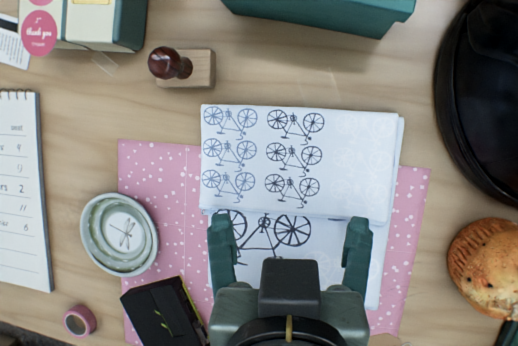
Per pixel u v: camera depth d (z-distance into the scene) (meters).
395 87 0.308
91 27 0.293
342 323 0.177
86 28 0.294
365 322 0.178
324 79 0.318
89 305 0.414
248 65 0.328
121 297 0.371
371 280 0.331
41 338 1.659
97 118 0.365
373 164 0.308
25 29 0.304
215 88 0.337
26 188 0.389
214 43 0.329
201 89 0.339
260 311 0.171
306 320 0.168
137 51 0.344
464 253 0.290
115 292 0.403
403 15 0.206
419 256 0.332
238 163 0.331
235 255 0.275
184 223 0.368
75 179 0.383
